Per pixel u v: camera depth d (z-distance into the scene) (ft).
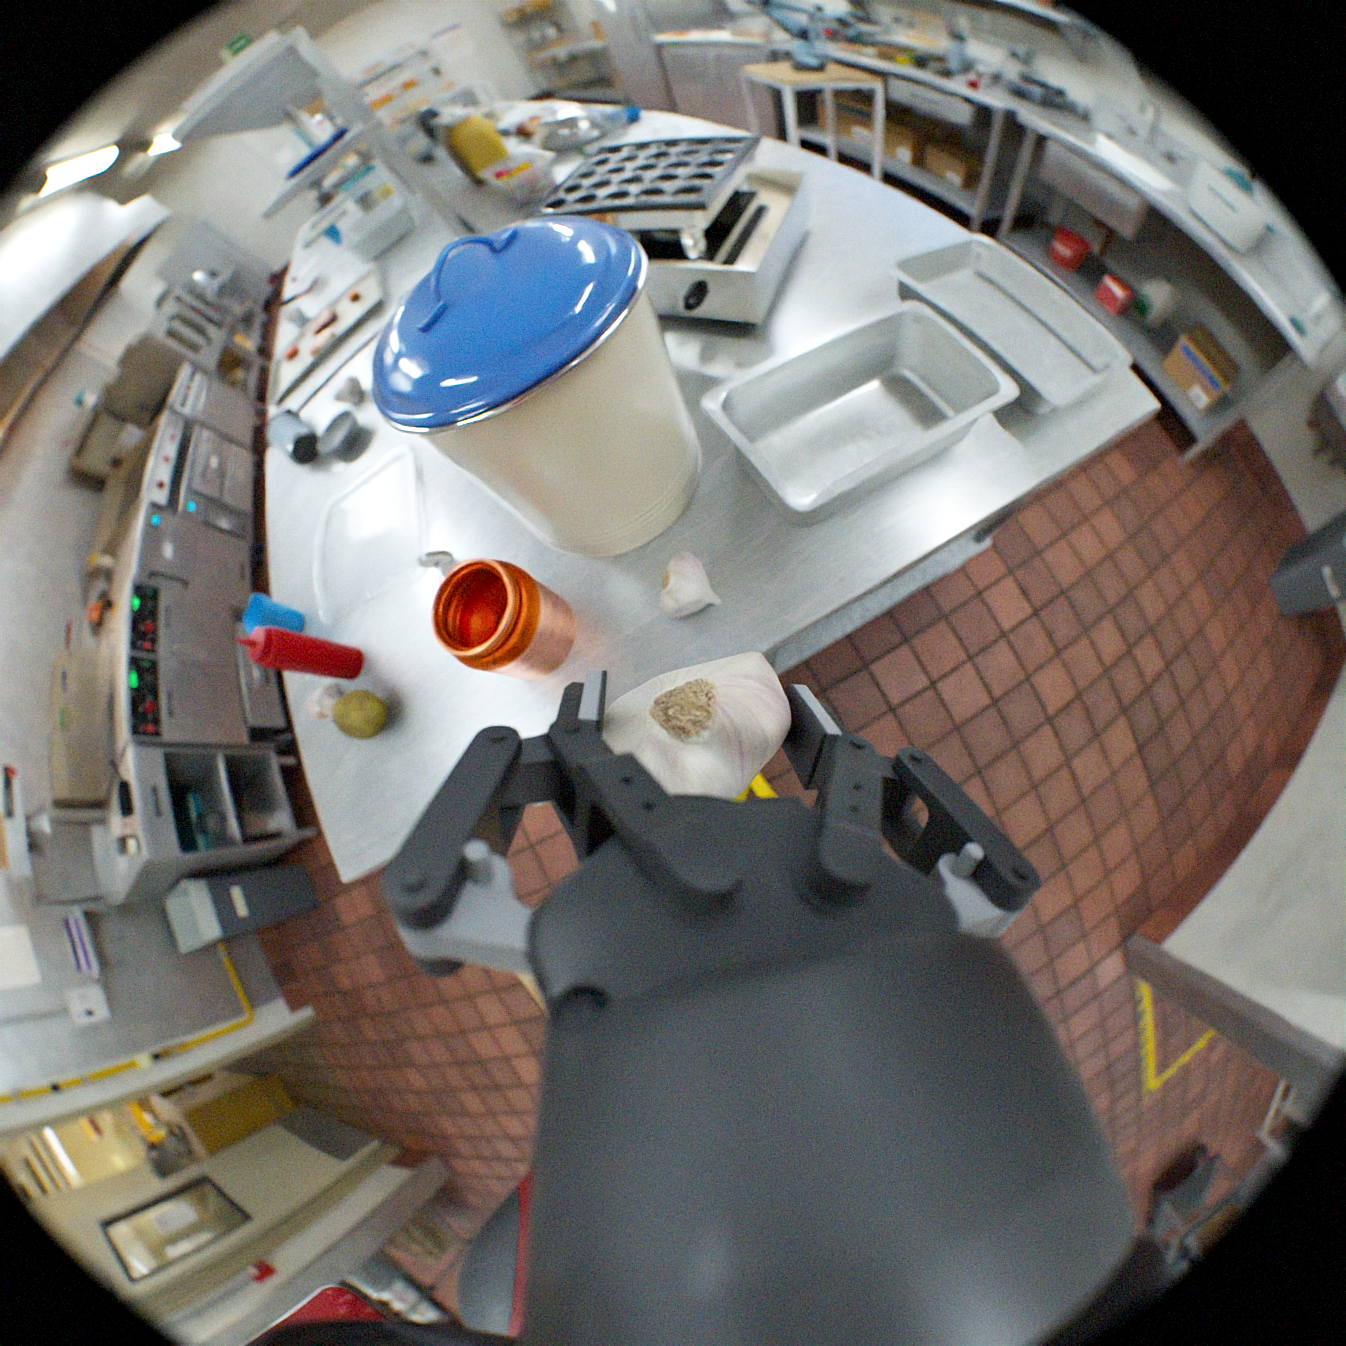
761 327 1.645
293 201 8.712
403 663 1.945
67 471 4.129
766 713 0.458
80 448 4.136
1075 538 3.477
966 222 3.965
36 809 2.730
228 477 6.564
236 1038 4.125
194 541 5.446
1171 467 2.946
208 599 5.467
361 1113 5.302
